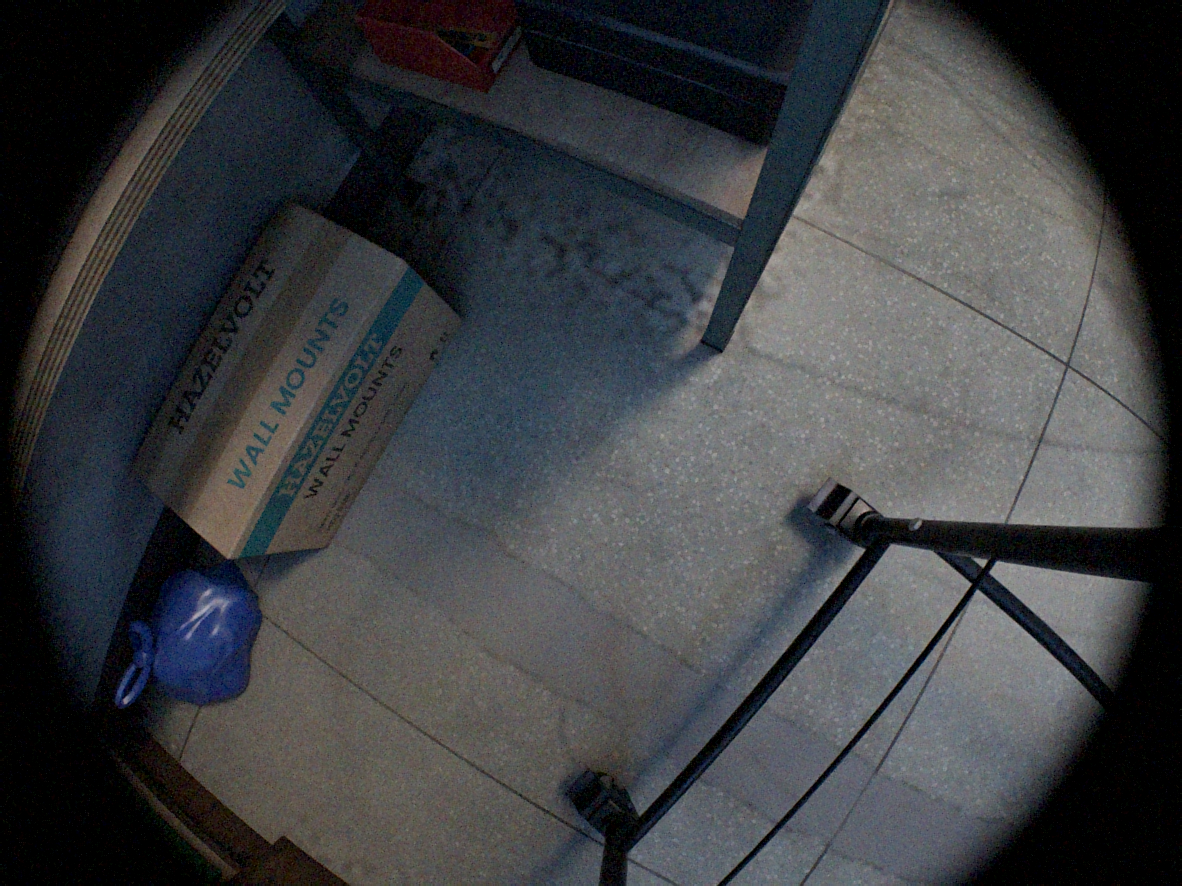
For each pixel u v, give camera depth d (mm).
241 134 518
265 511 565
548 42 400
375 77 468
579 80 435
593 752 668
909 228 693
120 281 475
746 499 681
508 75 444
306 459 588
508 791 674
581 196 754
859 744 630
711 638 667
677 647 671
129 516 620
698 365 707
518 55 445
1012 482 641
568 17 364
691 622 672
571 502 707
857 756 628
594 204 750
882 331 683
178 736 739
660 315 721
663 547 687
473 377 743
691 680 664
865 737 630
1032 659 612
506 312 747
